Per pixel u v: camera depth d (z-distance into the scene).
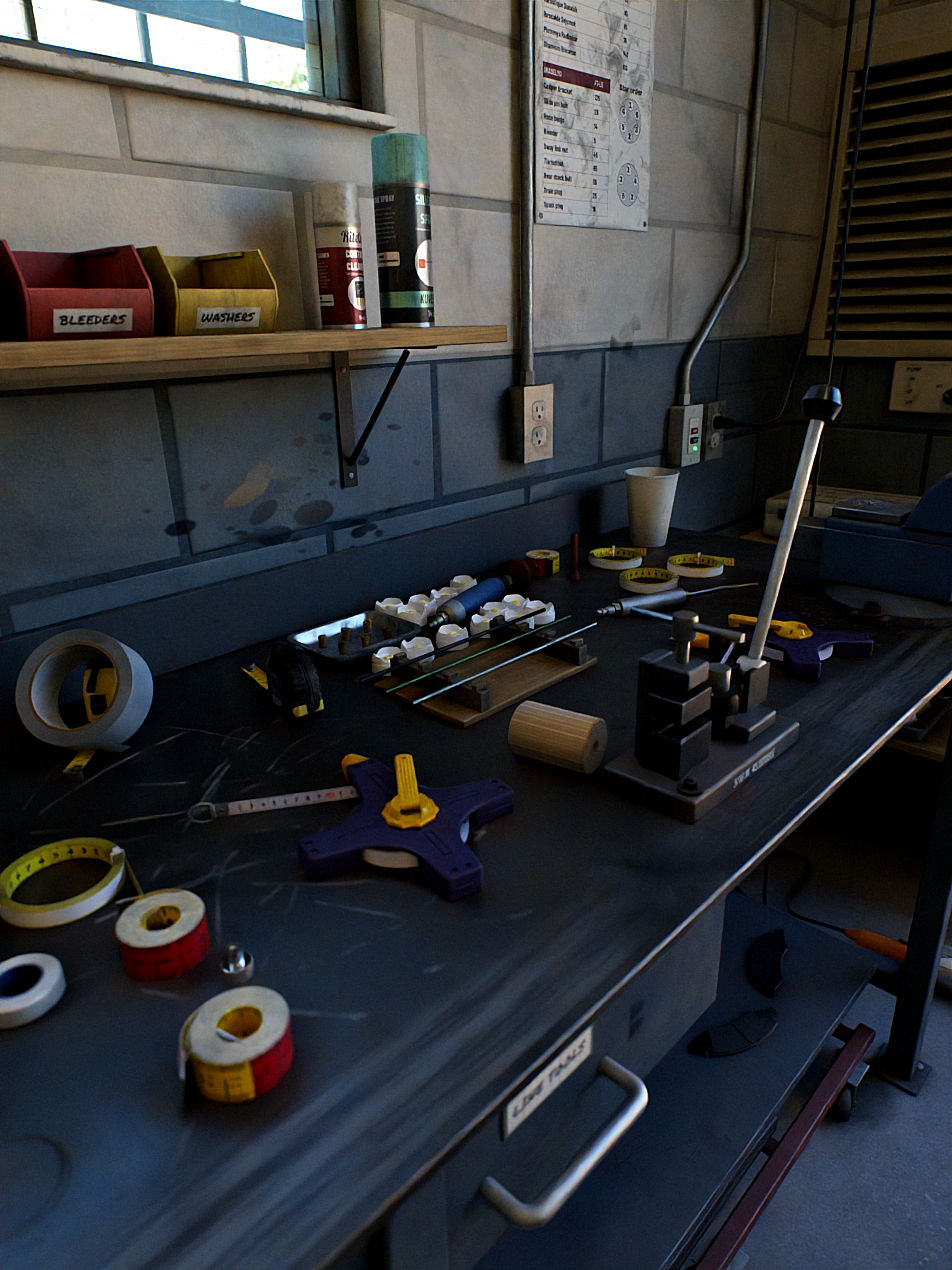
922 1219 1.261
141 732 0.839
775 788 0.715
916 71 1.759
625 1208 1.065
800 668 0.918
